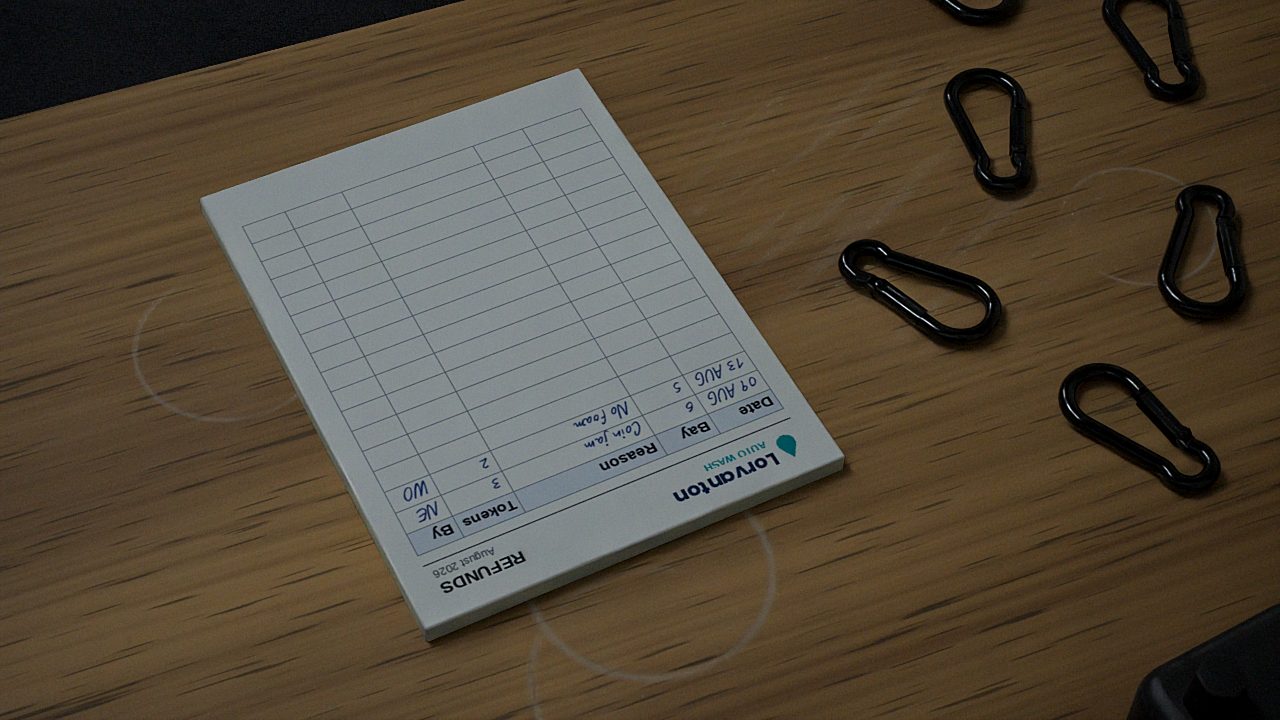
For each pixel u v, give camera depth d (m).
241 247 0.813
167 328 0.800
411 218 0.823
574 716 0.710
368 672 0.718
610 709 0.712
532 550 0.737
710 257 0.825
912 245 0.830
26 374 0.787
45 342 0.796
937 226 0.835
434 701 0.712
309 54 0.884
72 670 0.717
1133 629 0.732
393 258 0.811
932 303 0.813
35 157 0.849
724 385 0.779
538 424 0.768
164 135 0.856
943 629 0.731
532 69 0.881
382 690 0.714
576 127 0.852
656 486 0.753
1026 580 0.743
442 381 0.778
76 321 0.802
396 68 0.880
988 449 0.775
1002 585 0.742
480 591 0.728
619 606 0.734
